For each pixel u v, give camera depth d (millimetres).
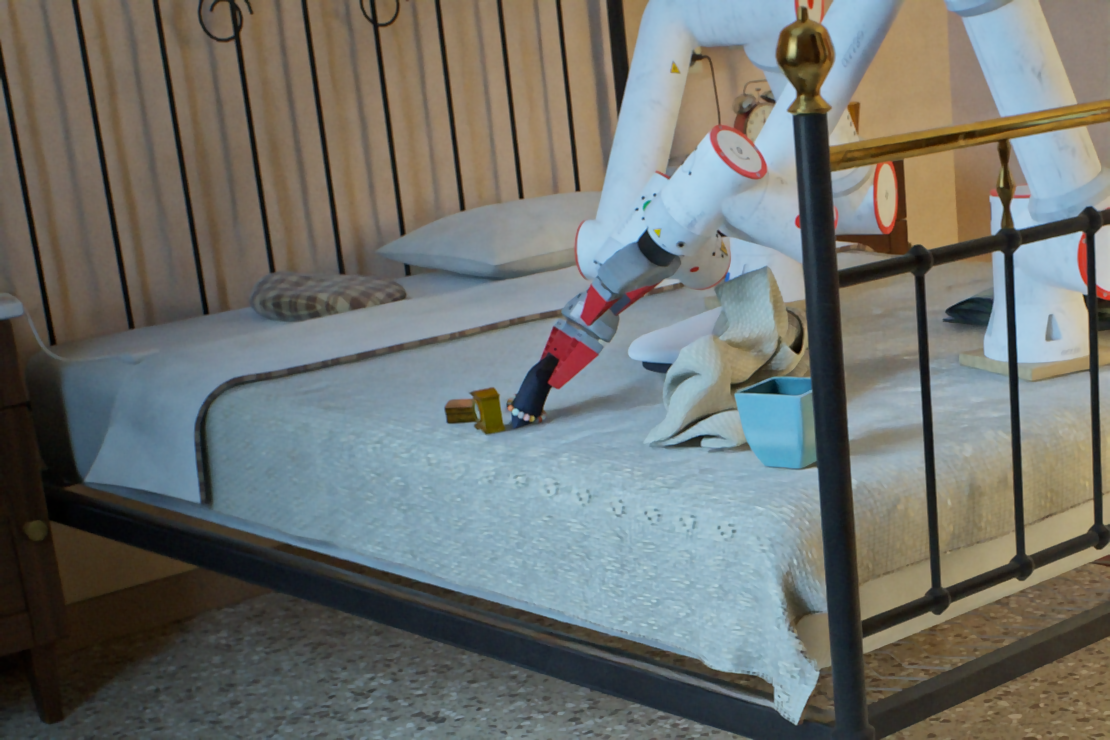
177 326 3581
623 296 2621
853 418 2633
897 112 4984
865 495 2356
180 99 3686
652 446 2547
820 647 2367
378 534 2783
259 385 3023
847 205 3228
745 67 4616
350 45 3908
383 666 3539
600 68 4332
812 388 2102
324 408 2896
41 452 3458
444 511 2651
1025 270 2761
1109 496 2697
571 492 2481
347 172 3950
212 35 3644
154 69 3642
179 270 3741
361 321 3388
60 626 3299
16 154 3435
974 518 2492
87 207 3599
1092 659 3380
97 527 3263
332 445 2815
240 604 3912
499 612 3781
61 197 3563
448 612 2710
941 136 2147
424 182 4075
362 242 3999
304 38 3838
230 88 3750
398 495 2715
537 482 2537
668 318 3397
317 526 2886
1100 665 3352
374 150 3983
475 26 4097
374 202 4003
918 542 2431
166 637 3751
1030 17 2520
